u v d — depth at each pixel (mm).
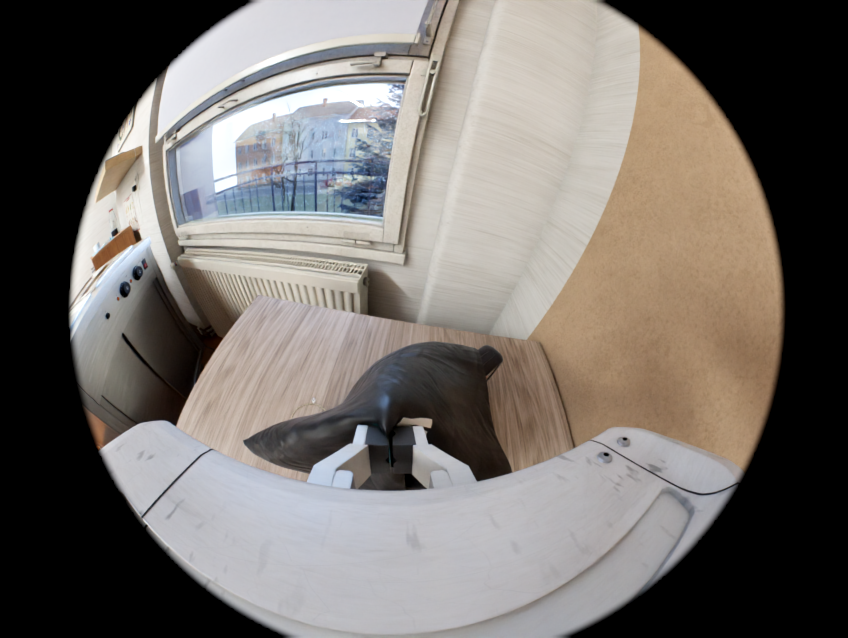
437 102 325
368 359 302
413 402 92
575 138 282
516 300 586
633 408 157
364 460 62
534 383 320
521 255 529
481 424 141
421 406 94
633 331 191
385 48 184
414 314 817
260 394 209
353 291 574
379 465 66
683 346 102
